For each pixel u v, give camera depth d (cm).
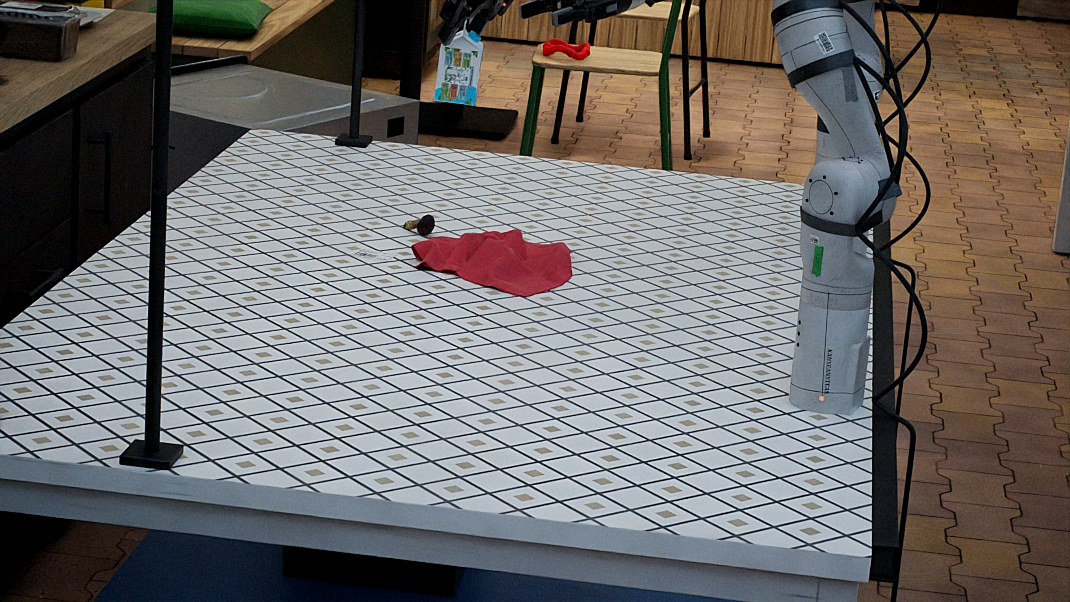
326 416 295.2
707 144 809.7
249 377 307.6
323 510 270.8
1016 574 456.3
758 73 944.1
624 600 371.9
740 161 787.9
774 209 416.4
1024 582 452.7
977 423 542.4
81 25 435.8
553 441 292.4
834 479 286.5
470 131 790.8
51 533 436.0
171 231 373.7
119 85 439.9
